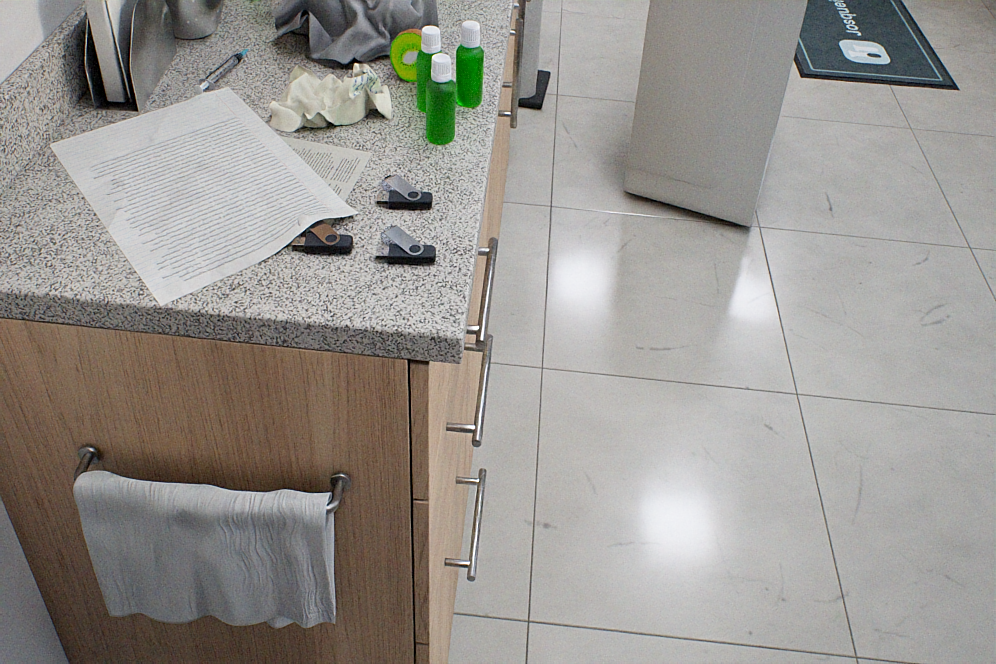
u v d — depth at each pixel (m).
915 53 3.393
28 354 0.838
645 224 2.523
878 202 2.669
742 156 2.382
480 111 1.065
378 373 0.818
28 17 0.946
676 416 2.009
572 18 3.457
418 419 0.850
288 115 1.004
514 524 1.778
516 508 1.806
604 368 2.105
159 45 1.067
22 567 1.017
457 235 0.890
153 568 0.928
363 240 0.876
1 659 0.988
